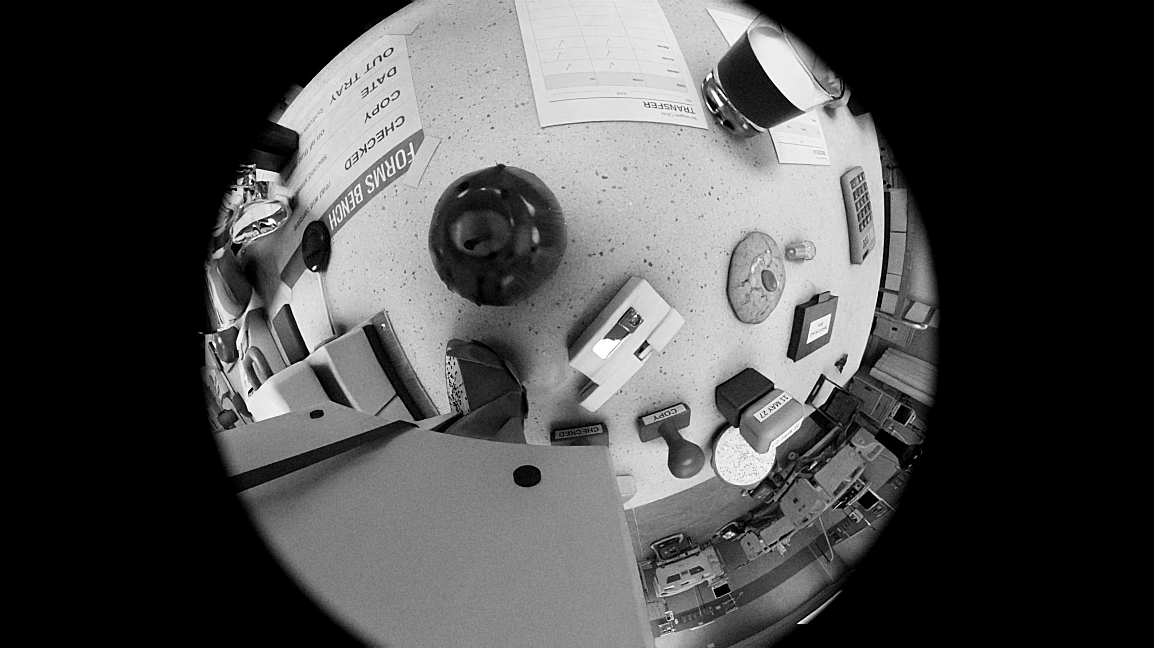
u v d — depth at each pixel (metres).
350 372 0.114
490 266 0.083
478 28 0.062
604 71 0.090
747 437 0.141
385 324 0.152
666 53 0.078
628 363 0.156
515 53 0.080
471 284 0.087
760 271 0.138
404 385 0.175
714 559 2.437
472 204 0.075
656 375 0.186
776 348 0.187
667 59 0.081
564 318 0.163
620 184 0.130
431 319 0.157
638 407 0.197
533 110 0.105
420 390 0.177
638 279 0.138
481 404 0.104
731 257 0.150
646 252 0.148
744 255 0.138
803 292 0.163
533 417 0.195
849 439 1.184
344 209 0.112
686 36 0.066
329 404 0.055
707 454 0.243
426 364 0.171
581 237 0.143
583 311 0.162
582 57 0.084
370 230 0.125
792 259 0.150
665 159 0.122
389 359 0.165
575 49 0.080
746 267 0.140
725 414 0.182
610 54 0.082
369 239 0.127
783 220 0.135
